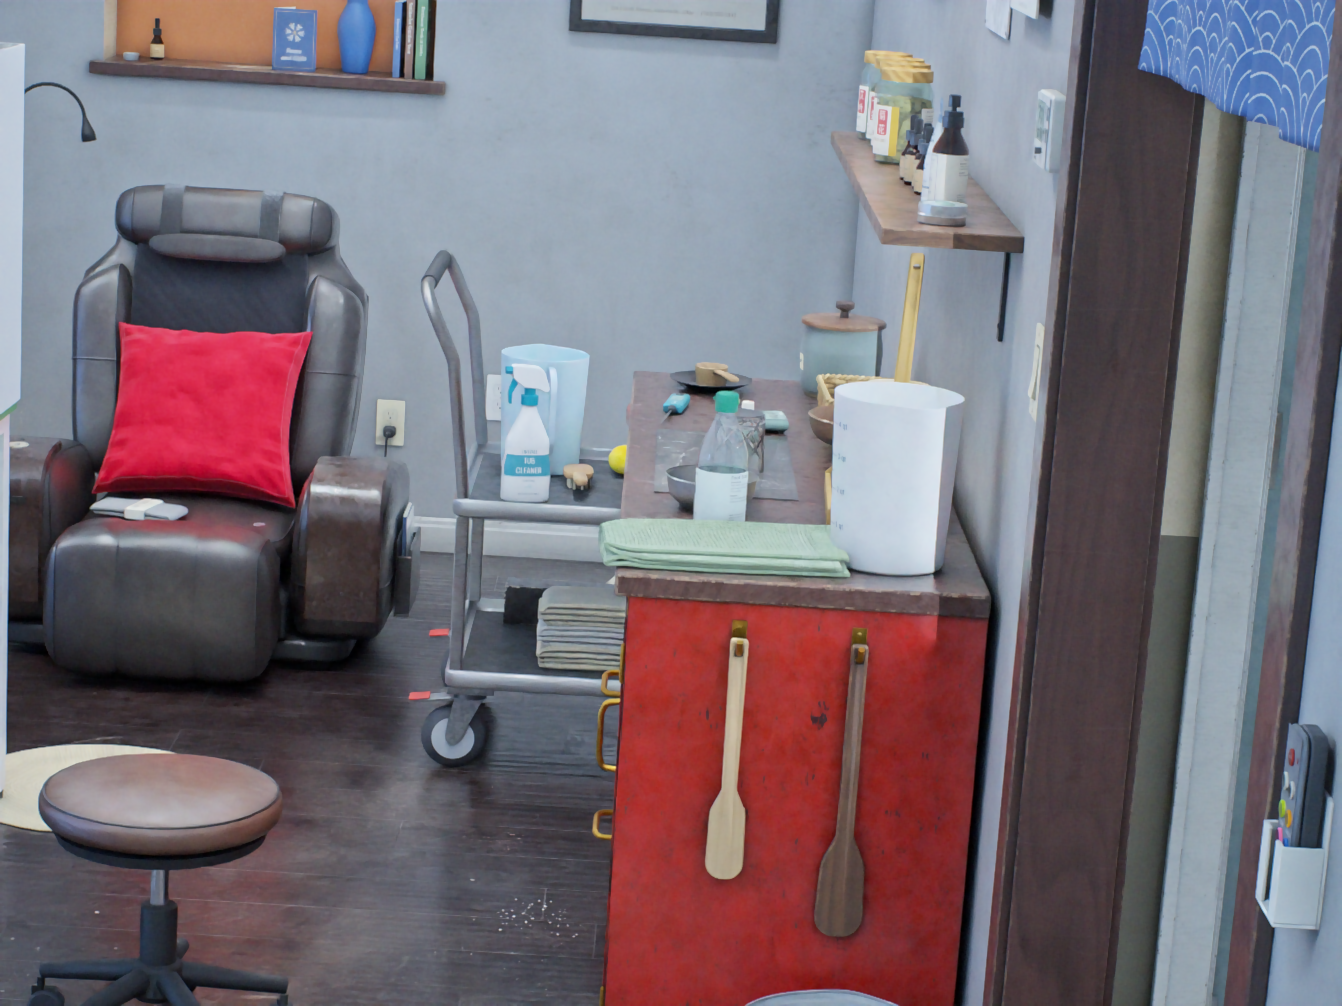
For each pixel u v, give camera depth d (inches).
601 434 284.85
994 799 150.17
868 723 153.68
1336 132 80.28
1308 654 82.51
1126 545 136.61
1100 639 137.64
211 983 168.09
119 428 249.91
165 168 279.40
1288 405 146.87
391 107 277.92
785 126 278.01
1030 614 137.72
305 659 243.23
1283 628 83.06
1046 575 136.96
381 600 242.51
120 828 158.80
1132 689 138.17
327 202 280.00
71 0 275.91
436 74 277.18
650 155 278.73
